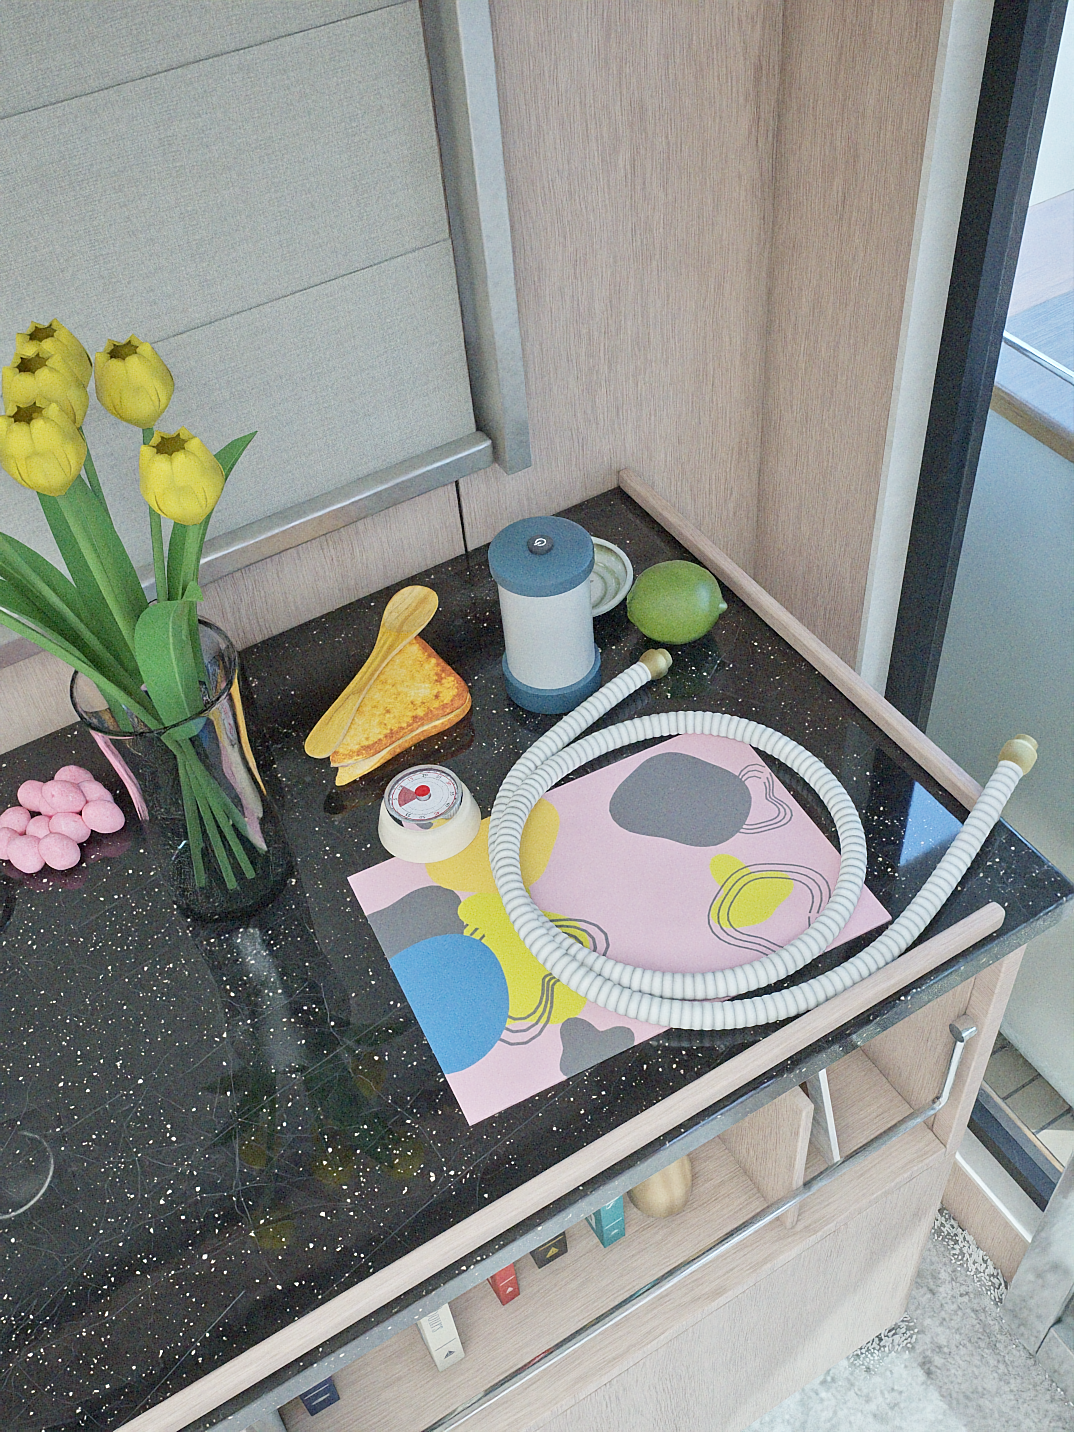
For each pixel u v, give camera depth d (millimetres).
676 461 1206
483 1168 771
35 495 885
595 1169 756
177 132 793
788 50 990
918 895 856
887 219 974
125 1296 736
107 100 763
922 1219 1233
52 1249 757
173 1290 737
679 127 993
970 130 908
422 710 976
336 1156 782
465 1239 727
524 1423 1013
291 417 949
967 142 913
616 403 1127
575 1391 1026
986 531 1356
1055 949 1559
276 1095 811
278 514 989
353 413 973
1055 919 876
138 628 704
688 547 1110
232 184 829
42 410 636
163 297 850
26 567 716
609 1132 763
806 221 1055
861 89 942
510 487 1123
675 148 1002
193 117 793
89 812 938
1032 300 1439
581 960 839
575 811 938
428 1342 995
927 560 1154
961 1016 1010
